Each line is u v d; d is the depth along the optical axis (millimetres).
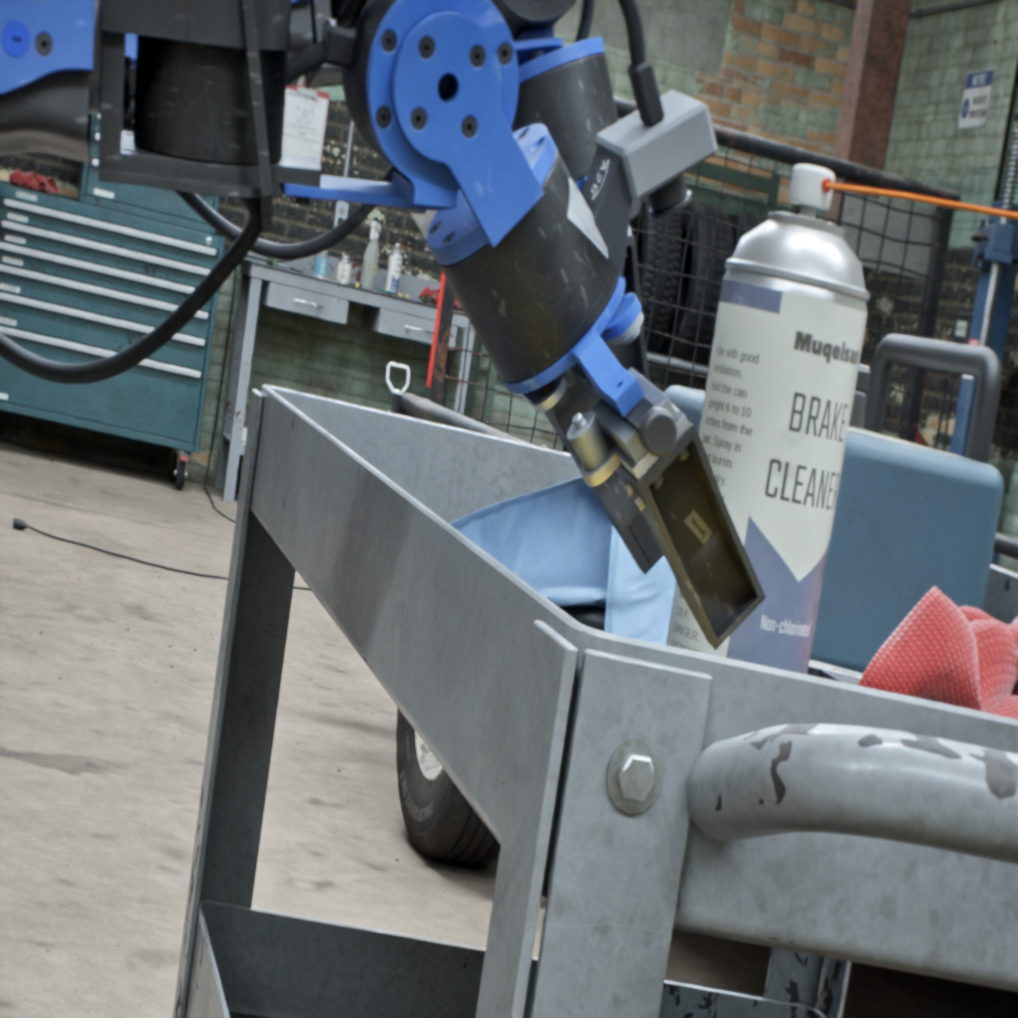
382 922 4068
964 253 9916
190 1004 1424
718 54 10834
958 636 954
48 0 715
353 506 1009
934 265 6078
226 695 1452
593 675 610
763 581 903
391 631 884
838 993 1533
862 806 549
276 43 739
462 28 737
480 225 761
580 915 621
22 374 9970
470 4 741
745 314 898
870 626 1222
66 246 9915
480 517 1092
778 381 892
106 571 7351
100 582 7100
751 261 899
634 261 1055
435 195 756
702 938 4501
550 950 621
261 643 1450
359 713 5978
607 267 789
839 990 1532
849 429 1277
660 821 620
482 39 740
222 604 7249
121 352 826
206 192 743
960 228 9989
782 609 906
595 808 616
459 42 738
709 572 807
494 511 1092
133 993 3373
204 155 743
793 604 908
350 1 766
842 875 638
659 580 1090
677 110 788
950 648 951
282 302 10105
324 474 1106
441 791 4452
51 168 10339
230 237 1117
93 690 5459
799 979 1561
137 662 5942
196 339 10061
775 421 894
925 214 6041
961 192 10033
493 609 715
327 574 1062
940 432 9967
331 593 1043
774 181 10796
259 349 10652
